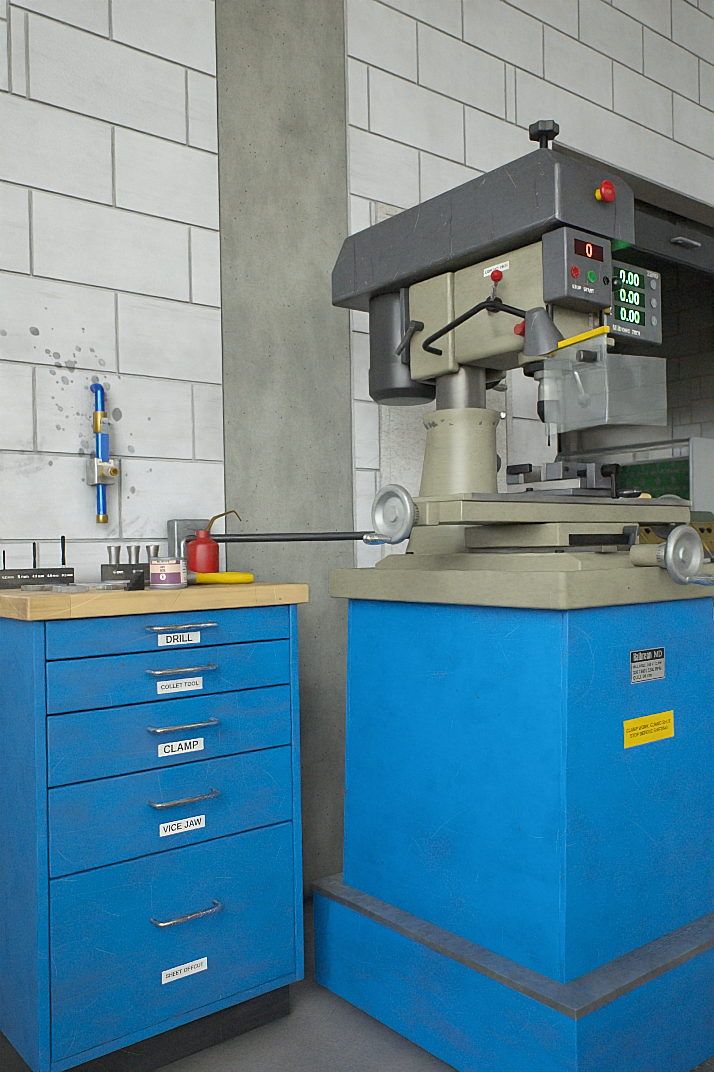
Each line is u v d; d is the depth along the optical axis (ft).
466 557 6.020
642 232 12.504
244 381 7.877
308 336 8.312
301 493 8.237
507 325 6.081
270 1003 6.099
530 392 10.198
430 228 6.468
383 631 6.371
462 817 5.705
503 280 6.105
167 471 7.384
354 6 8.682
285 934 5.986
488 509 5.314
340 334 8.544
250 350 7.920
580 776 5.162
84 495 6.946
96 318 7.027
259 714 5.884
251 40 7.974
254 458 7.929
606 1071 4.950
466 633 5.732
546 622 5.230
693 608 5.915
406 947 5.849
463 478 6.566
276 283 8.100
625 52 11.408
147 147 7.318
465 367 6.639
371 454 8.735
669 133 12.000
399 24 9.039
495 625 5.540
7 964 5.391
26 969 5.125
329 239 8.479
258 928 5.857
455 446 6.575
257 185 7.990
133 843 5.329
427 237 6.494
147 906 5.379
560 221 5.603
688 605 5.879
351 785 6.594
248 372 7.904
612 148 11.215
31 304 6.716
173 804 5.361
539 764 5.236
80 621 5.148
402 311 6.888
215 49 7.751
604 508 6.009
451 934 5.721
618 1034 5.022
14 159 6.657
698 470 19.826
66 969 5.072
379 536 5.176
